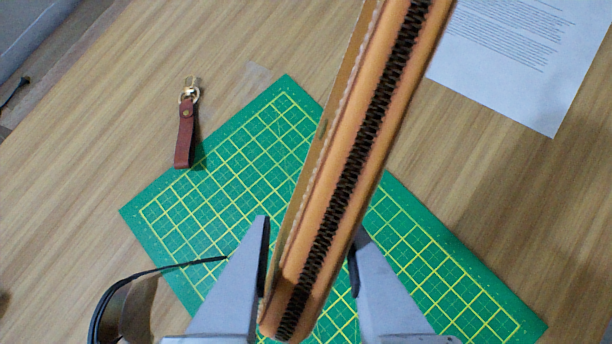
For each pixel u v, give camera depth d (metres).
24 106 1.450
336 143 0.103
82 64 0.536
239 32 0.525
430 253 0.403
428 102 0.463
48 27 1.531
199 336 0.087
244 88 0.495
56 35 1.549
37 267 0.445
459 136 0.445
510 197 0.416
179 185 0.457
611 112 0.436
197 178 0.458
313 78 0.490
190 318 0.409
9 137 0.509
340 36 0.506
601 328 0.367
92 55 0.539
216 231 0.435
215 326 0.092
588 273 0.384
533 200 0.413
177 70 0.515
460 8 0.502
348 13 0.517
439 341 0.087
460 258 0.399
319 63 0.496
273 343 0.390
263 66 0.503
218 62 0.513
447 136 0.446
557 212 0.406
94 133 0.497
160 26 0.543
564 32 0.475
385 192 0.429
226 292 0.102
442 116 0.455
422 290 0.392
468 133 0.445
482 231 0.408
